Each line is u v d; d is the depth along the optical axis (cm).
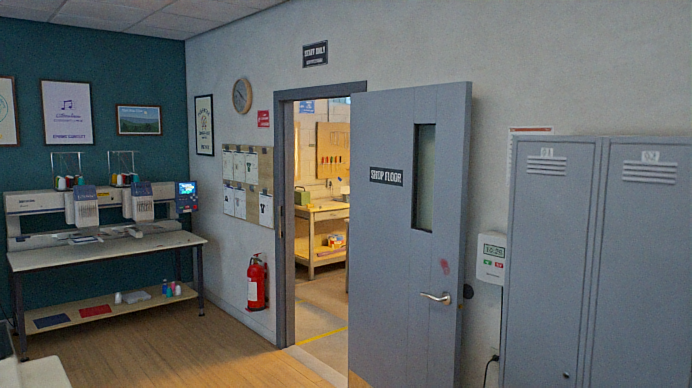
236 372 349.6
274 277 387.4
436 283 233.0
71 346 388.9
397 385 265.0
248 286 388.0
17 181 412.6
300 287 540.6
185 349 385.4
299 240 616.9
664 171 128.2
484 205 225.8
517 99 208.2
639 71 170.5
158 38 475.5
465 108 210.2
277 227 374.9
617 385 142.2
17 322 390.2
